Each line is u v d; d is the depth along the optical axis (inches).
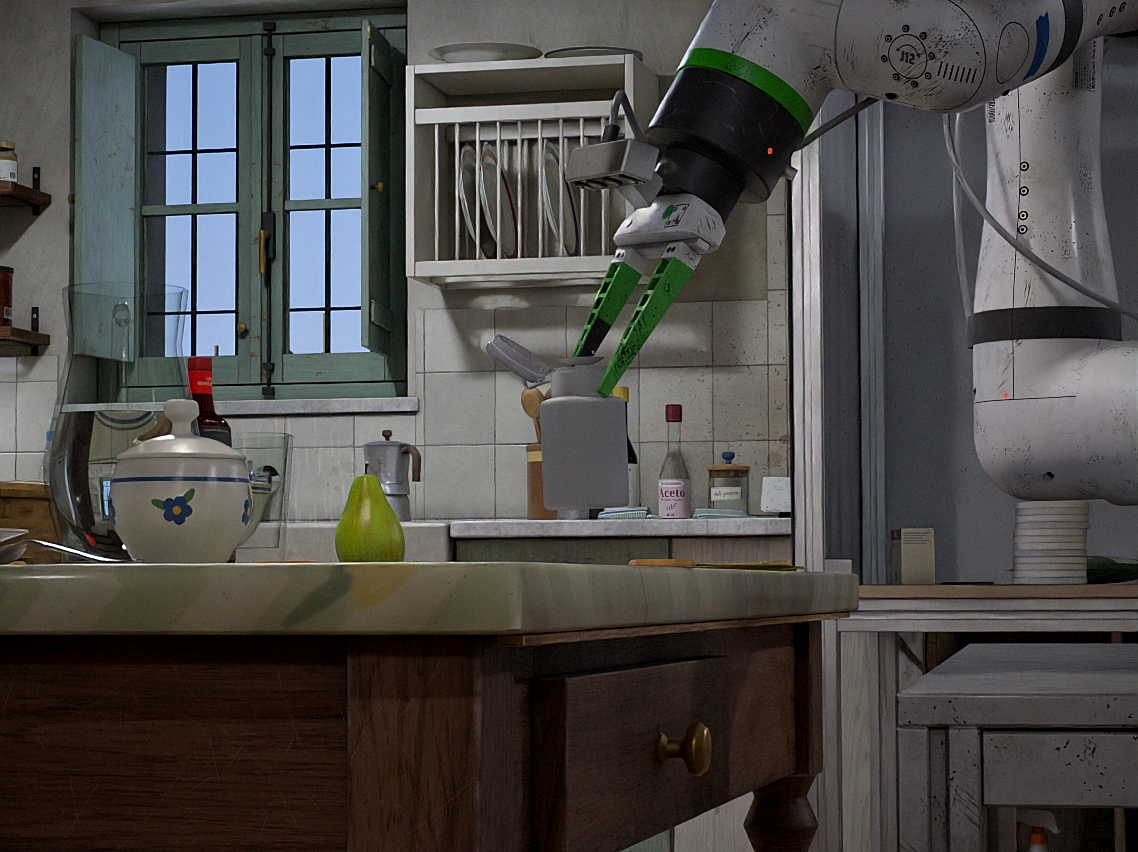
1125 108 180.76
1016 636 206.87
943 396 182.26
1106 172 180.75
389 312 224.00
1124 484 86.50
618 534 190.82
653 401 215.05
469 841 52.48
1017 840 205.96
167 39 233.32
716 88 75.02
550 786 58.71
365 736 53.08
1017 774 50.81
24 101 229.26
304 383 229.32
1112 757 50.53
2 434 227.48
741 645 85.65
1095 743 50.59
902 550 160.74
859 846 187.08
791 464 149.72
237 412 222.34
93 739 54.98
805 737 96.48
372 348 218.55
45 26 229.17
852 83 75.39
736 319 213.93
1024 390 88.44
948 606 147.61
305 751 53.96
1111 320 89.15
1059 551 147.53
